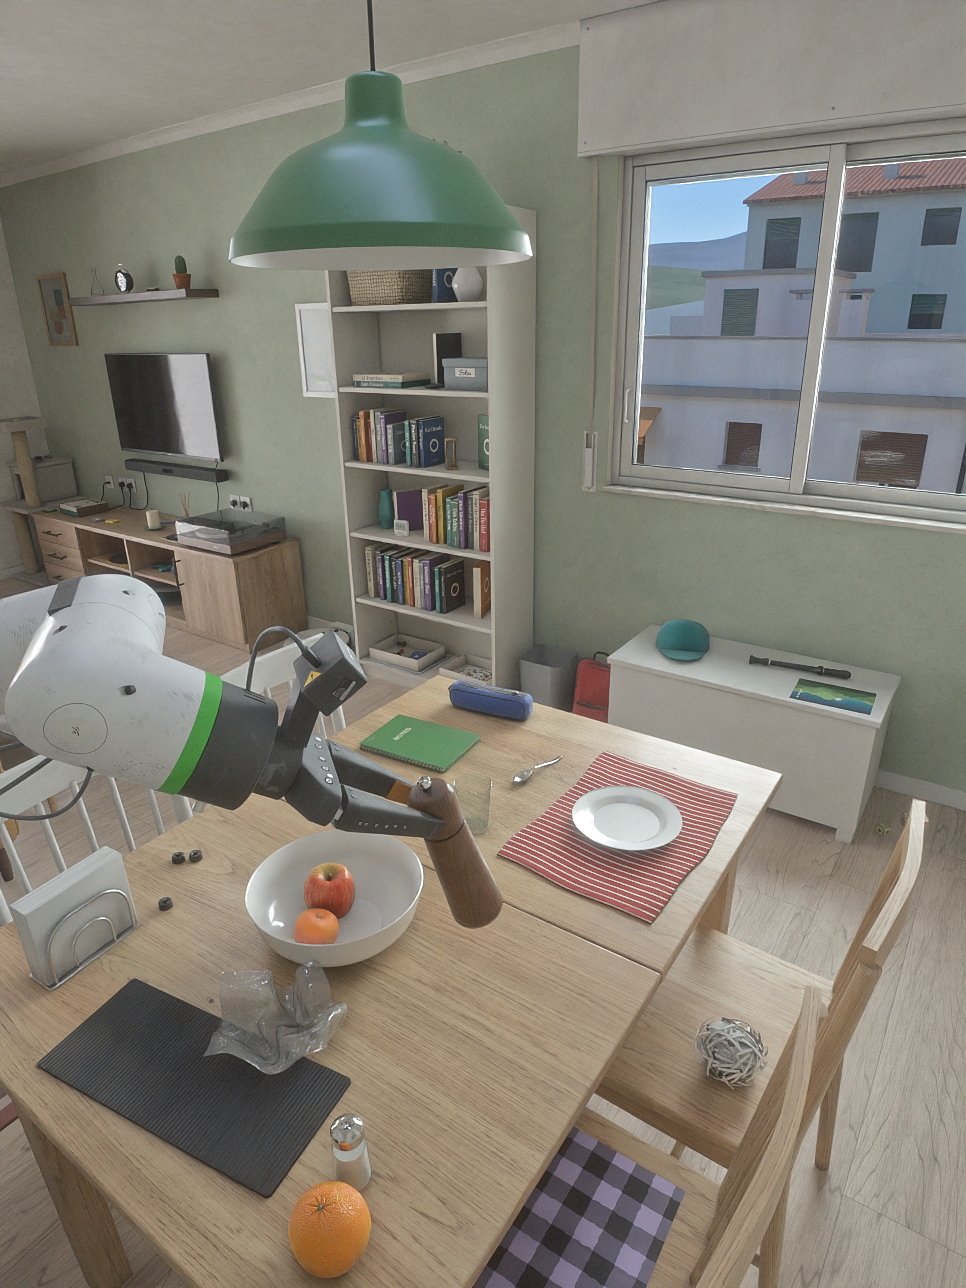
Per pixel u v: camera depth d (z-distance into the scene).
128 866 1.264
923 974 1.966
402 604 3.468
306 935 1.055
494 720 1.715
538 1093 0.878
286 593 4.109
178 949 1.092
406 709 1.770
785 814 2.629
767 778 1.479
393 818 0.682
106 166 4.066
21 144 3.866
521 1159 0.807
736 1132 1.128
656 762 1.541
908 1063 1.727
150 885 1.220
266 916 1.108
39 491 5.033
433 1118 0.852
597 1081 0.901
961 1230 1.392
